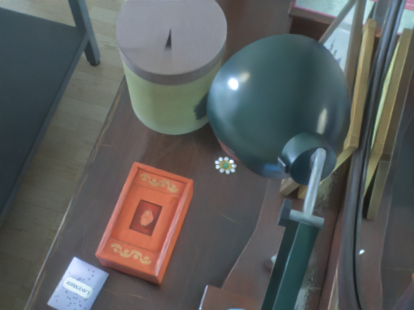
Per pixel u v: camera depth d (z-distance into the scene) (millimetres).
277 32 1163
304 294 887
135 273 923
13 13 1846
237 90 479
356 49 816
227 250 973
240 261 906
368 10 952
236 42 1151
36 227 1789
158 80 877
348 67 801
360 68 785
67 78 1781
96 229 984
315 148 447
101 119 1952
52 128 1934
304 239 394
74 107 1970
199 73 879
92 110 1966
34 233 1781
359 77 777
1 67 1760
